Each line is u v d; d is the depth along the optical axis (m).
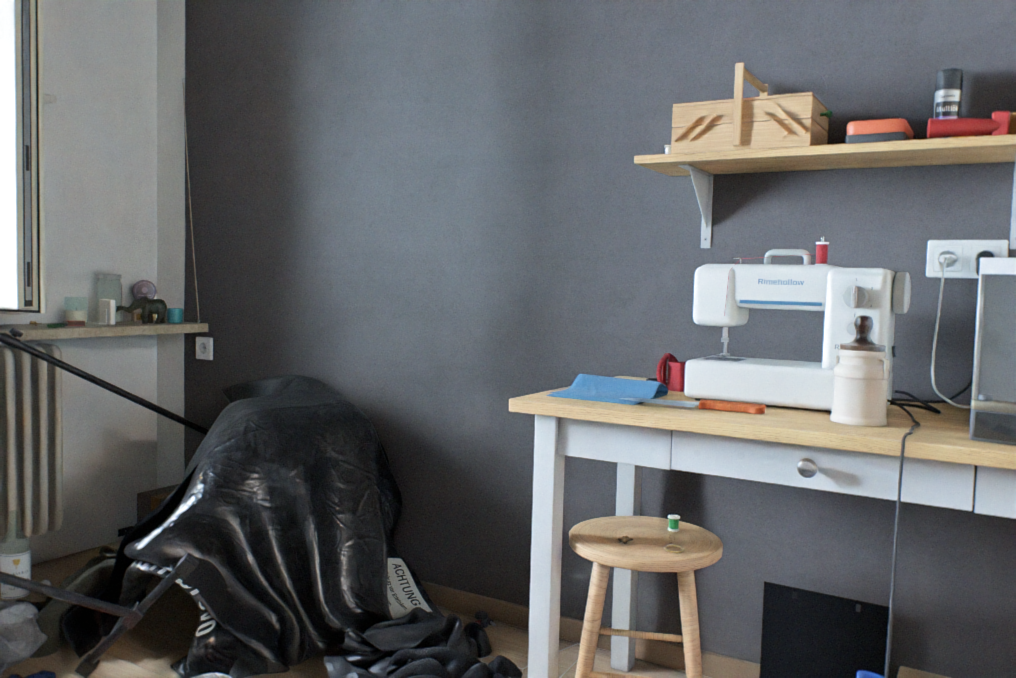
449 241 2.487
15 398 2.615
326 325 2.743
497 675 1.950
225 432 2.232
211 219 2.995
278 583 2.106
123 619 1.986
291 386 2.514
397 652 1.969
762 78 2.014
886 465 1.413
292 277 2.810
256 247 2.888
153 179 3.122
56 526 2.696
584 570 2.309
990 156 1.700
